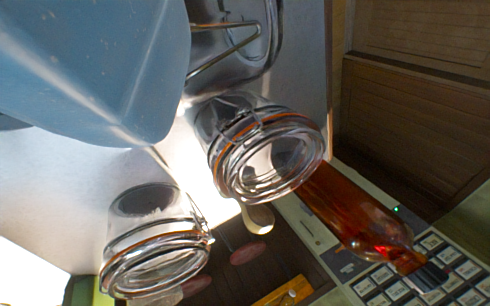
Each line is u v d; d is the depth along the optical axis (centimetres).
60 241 24.2
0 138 15.4
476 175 118.1
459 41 94.7
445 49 101.0
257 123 14.0
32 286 21.9
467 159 116.9
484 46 88.8
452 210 148.5
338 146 220.7
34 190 19.0
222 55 8.2
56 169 18.6
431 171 143.2
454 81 99.7
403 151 153.8
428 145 132.7
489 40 86.4
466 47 93.9
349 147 212.5
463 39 92.9
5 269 19.6
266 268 163.1
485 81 94.4
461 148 116.0
